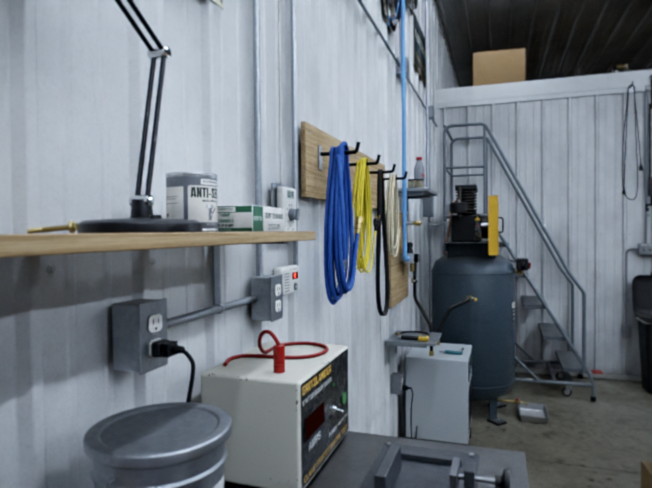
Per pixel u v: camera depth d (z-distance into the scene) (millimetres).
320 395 968
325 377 996
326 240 1620
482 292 3493
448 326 3603
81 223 663
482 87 4881
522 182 4807
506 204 4859
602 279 4604
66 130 749
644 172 4471
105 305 824
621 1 4964
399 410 3227
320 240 1764
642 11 5195
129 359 804
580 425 3512
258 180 1282
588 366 4659
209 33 1093
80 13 777
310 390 917
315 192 1669
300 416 871
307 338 1693
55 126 734
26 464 675
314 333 1756
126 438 647
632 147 4499
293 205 1444
